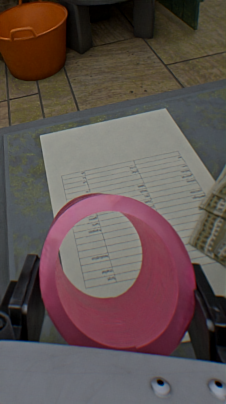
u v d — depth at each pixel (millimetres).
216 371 88
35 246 408
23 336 135
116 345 138
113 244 390
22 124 614
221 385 83
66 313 142
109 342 140
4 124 1462
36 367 93
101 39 1876
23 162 518
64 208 181
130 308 173
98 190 452
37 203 456
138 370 90
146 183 446
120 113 564
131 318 162
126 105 600
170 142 492
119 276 362
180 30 1789
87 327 148
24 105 1540
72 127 560
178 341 134
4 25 1797
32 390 86
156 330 140
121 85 1517
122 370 90
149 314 155
